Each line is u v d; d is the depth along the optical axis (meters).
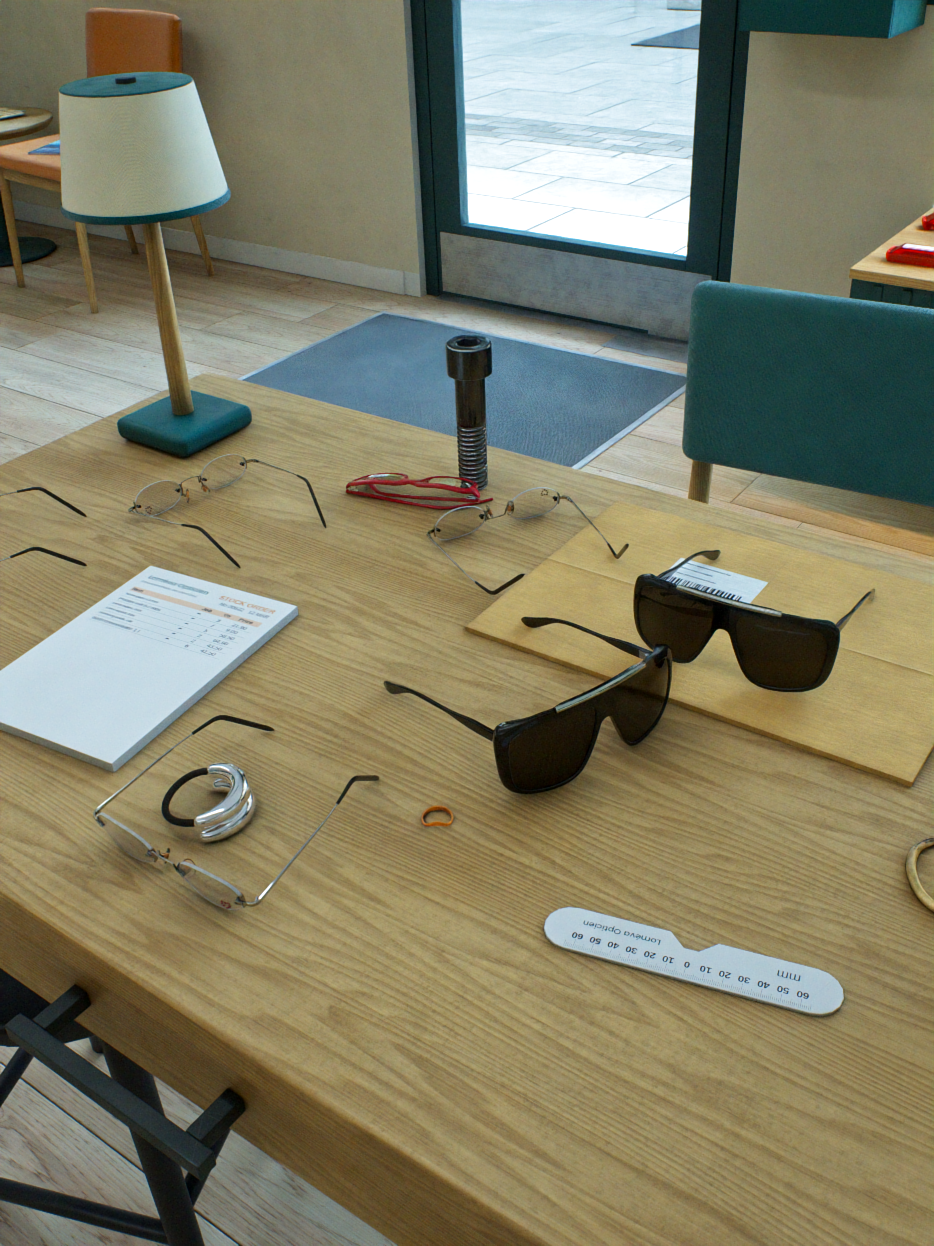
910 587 0.937
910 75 2.761
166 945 0.667
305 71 3.752
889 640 0.879
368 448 1.195
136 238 4.558
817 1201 0.529
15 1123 1.429
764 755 0.783
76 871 0.718
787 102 2.949
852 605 0.919
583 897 0.685
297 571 1.001
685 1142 0.556
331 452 1.191
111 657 0.891
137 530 1.071
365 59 3.603
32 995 1.022
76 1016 0.718
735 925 0.664
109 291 4.085
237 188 4.152
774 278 3.180
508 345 3.500
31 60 4.454
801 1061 0.589
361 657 0.893
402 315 3.753
